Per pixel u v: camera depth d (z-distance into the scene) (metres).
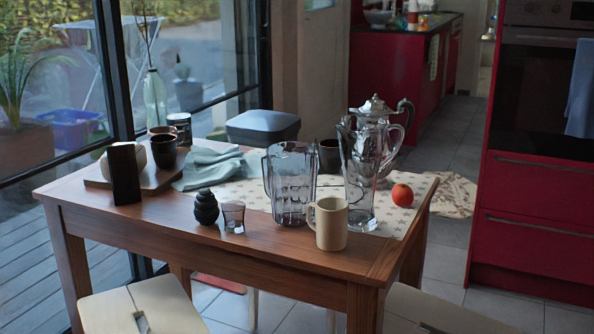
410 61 3.828
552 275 2.062
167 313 1.412
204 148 1.672
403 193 1.312
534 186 1.976
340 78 4.022
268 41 2.776
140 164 1.450
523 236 2.062
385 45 3.868
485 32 2.196
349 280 1.064
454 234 2.724
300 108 3.085
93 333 1.330
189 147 1.777
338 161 1.528
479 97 5.560
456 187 3.270
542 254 2.052
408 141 4.047
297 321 2.061
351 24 3.968
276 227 1.239
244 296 2.219
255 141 2.361
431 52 3.902
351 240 1.180
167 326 1.360
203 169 1.566
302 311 2.122
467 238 2.683
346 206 1.109
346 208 1.106
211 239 1.194
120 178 1.329
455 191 3.213
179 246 1.277
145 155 1.496
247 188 1.455
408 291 1.507
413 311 1.418
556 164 1.913
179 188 1.450
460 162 3.721
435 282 2.310
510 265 2.127
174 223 1.258
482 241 2.145
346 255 1.118
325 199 1.154
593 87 1.709
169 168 1.534
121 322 1.374
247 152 1.734
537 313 2.087
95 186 1.453
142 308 1.432
